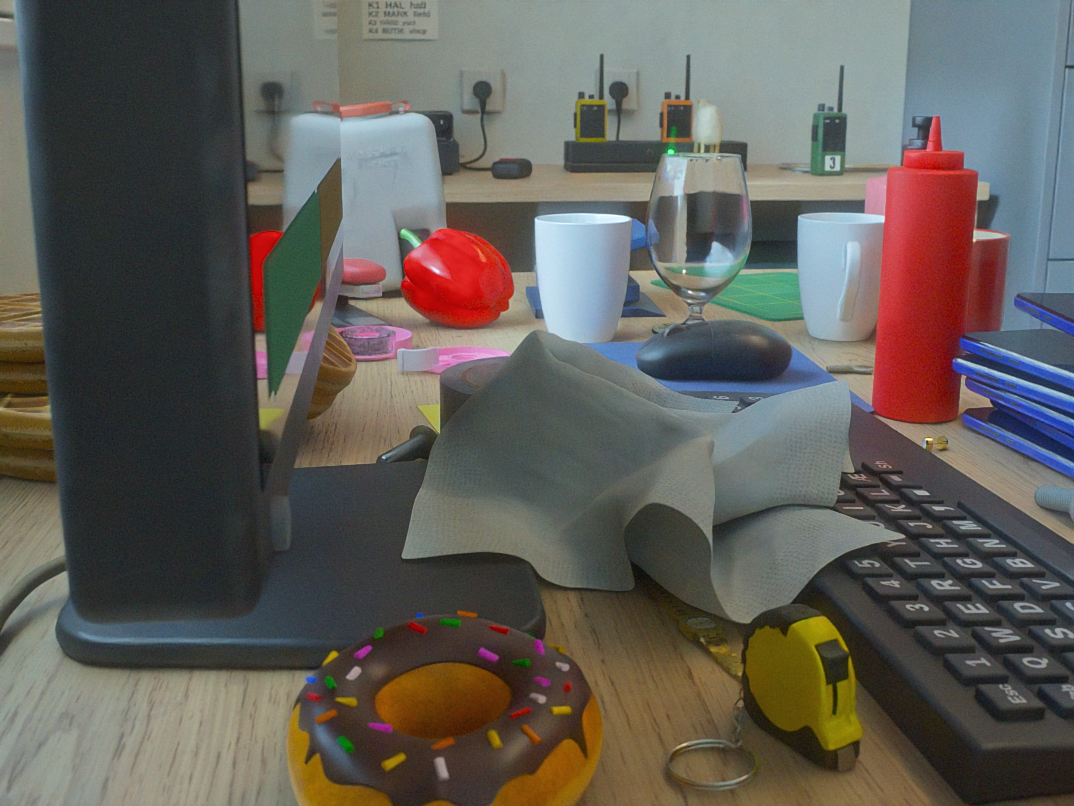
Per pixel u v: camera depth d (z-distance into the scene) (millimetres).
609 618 506
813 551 512
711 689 447
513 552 536
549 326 1035
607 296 1011
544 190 2106
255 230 295
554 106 2564
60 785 383
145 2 257
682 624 489
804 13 2570
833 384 618
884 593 471
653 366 886
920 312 776
